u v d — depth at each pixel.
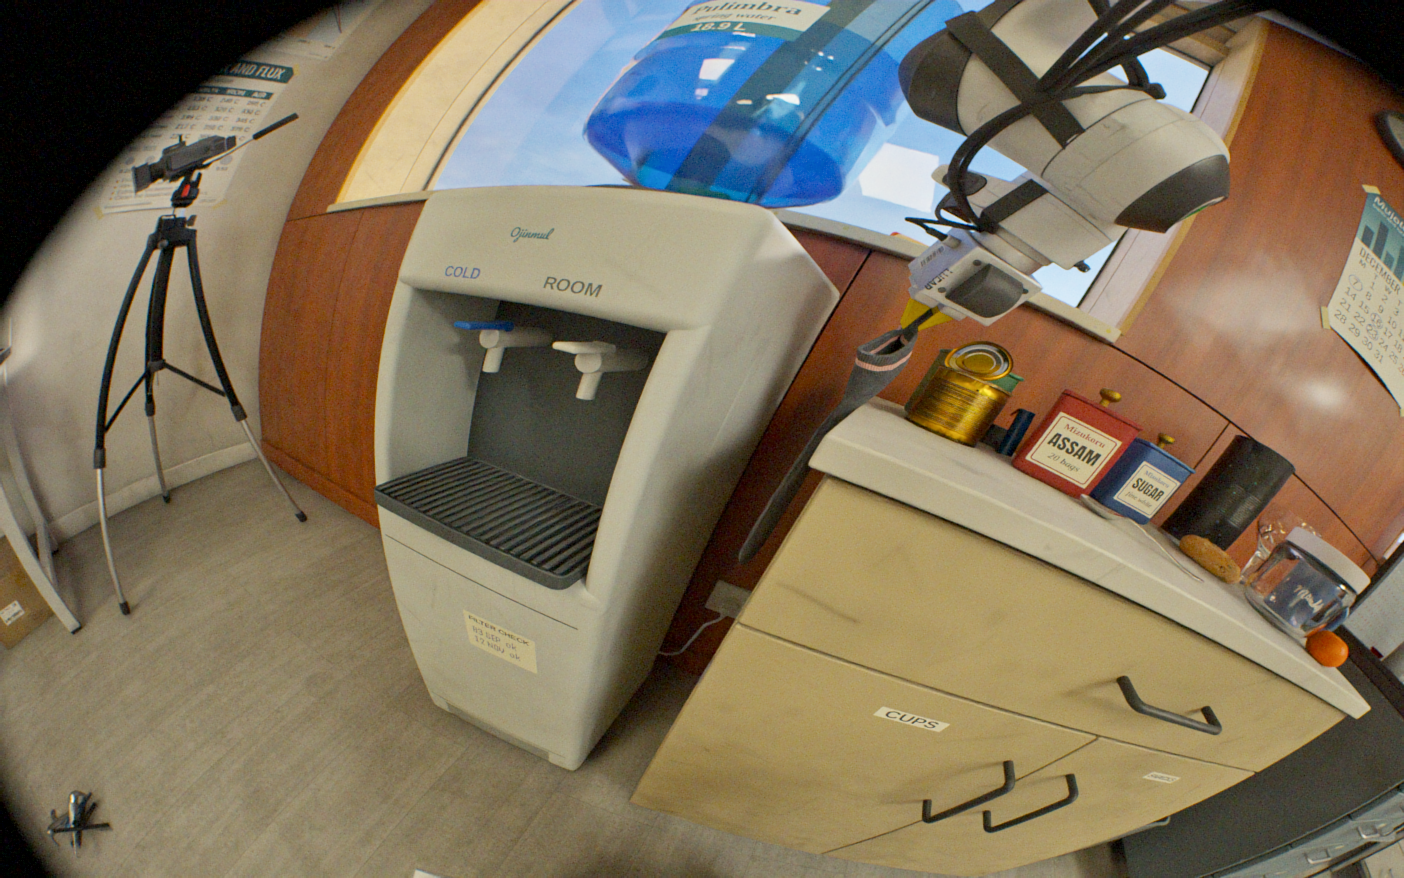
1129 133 0.073
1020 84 0.067
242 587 0.591
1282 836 0.383
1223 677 0.260
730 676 0.345
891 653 0.300
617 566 0.352
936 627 0.280
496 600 0.400
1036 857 0.524
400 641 0.738
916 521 0.241
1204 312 0.405
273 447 0.908
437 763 0.561
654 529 0.389
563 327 0.345
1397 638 0.521
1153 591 0.224
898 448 0.244
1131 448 0.416
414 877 0.097
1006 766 0.349
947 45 0.056
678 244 0.195
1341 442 0.429
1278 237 0.273
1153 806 0.389
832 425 0.401
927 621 0.278
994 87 0.076
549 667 0.448
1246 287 0.354
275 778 0.353
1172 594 0.223
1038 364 0.522
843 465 0.221
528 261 0.208
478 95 0.363
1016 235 0.205
